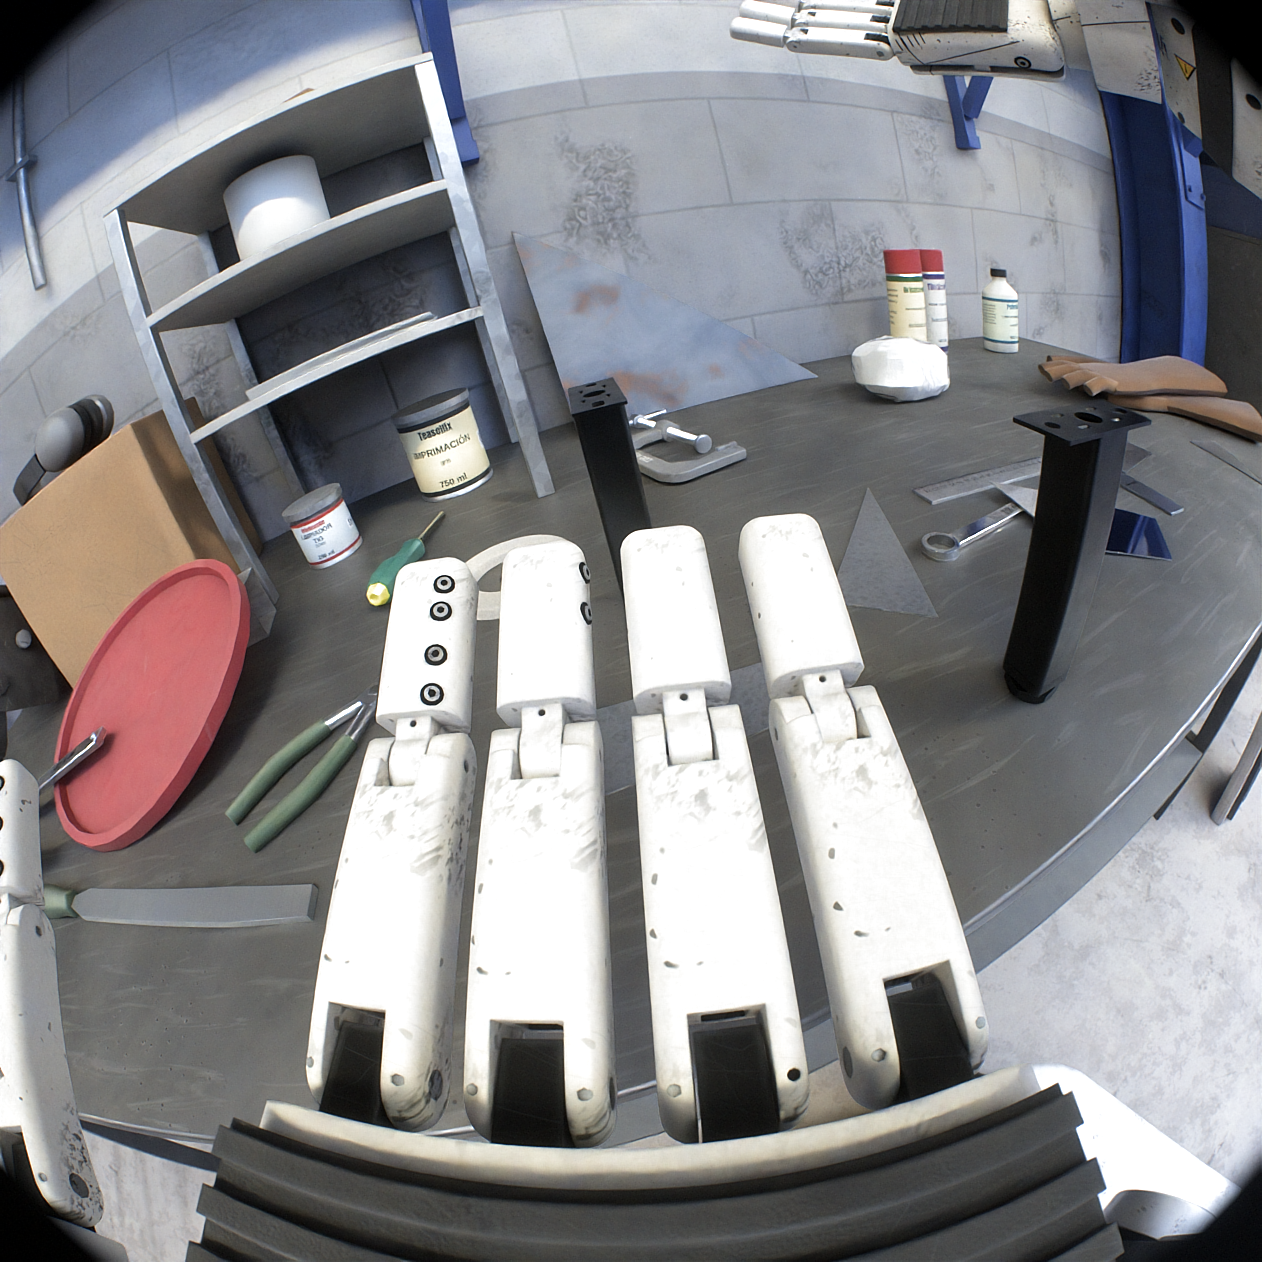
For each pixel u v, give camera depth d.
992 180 0.766
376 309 0.663
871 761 0.064
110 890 0.236
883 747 0.065
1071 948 0.744
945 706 0.261
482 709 0.340
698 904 0.054
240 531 0.508
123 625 0.431
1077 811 0.191
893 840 0.056
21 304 0.382
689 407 0.774
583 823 0.063
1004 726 0.240
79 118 0.253
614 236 0.708
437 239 0.636
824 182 0.725
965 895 0.182
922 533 0.392
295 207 0.401
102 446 0.398
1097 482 0.165
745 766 0.067
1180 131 0.482
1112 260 0.941
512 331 0.747
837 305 0.864
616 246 0.718
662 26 0.508
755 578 0.085
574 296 0.703
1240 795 0.713
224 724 0.388
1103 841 0.689
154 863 0.271
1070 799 0.197
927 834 0.056
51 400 0.499
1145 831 0.853
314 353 0.664
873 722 0.068
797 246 0.785
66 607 0.446
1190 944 0.606
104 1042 0.155
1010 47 0.100
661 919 0.054
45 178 0.282
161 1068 0.151
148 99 0.309
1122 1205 0.119
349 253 0.526
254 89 0.391
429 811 0.066
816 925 0.058
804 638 0.077
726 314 0.825
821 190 0.733
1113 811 0.191
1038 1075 0.384
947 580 0.341
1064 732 0.225
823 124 0.659
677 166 0.664
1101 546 0.187
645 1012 0.179
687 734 0.073
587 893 0.057
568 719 0.082
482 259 0.445
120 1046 0.156
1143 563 0.302
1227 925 0.578
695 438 0.600
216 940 0.222
